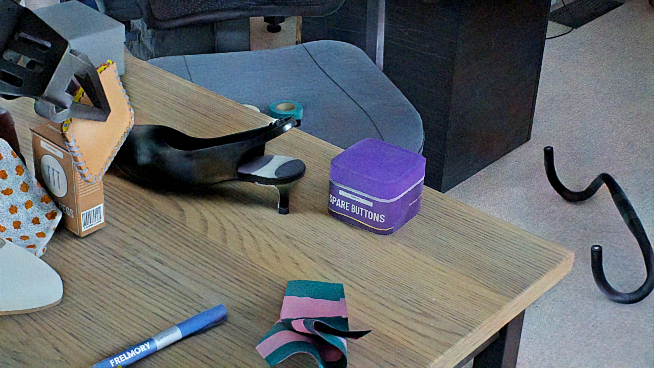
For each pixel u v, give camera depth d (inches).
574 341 85.93
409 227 44.30
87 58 30.72
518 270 41.93
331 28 101.28
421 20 93.86
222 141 46.21
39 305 37.97
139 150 45.82
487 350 44.99
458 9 90.83
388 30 96.75
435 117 96.79
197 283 40.33
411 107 78.31
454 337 38.15
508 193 105.67
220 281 40.50
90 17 55.38
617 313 89.38
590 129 118.40
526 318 88.29
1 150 41.81
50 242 42.30
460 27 91.74
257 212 44.83
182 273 40.85
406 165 43.85
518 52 101.55
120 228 43.37
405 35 95.66
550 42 139.49
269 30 138.42
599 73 131.58
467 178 102.85
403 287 40.64
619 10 150.59
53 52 28.55
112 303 39.06
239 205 45.26
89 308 38.75
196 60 84.31
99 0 70.84
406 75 97.26
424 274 41.44
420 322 38.82
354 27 99.32
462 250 42.99
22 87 28.74
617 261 96.08
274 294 39.93
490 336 39.75
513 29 99.17
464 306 39.76
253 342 37.46
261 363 36.51
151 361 36.37
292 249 42.56
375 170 43.39
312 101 79.70
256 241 42.95
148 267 41.10
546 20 103.50
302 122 76.48
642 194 106.55
